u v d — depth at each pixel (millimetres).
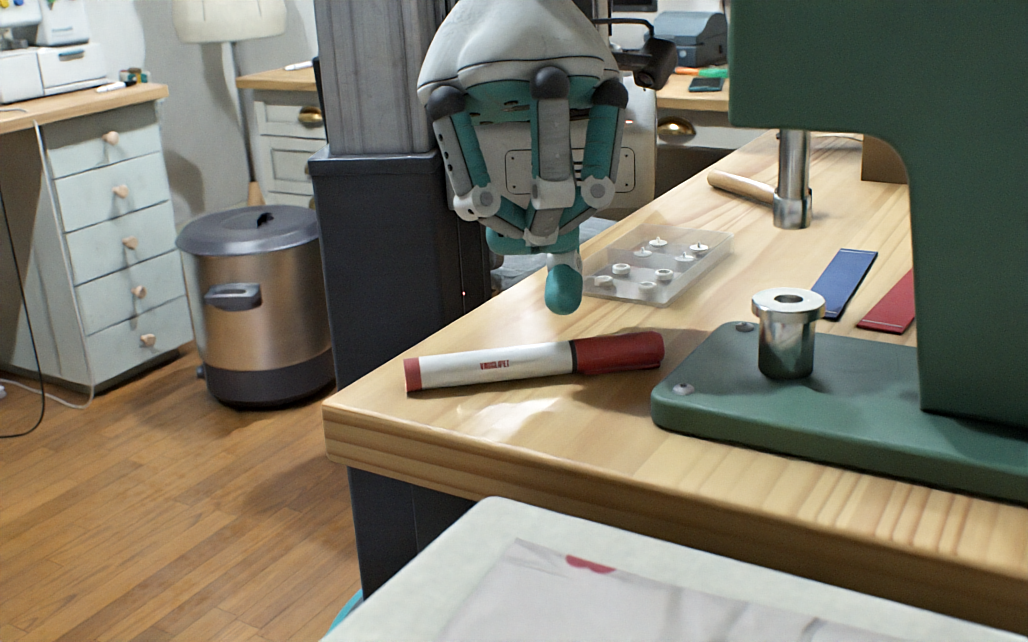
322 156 999
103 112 2600
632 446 473
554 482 470
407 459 514
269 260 2454
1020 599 375
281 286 2486
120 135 2653
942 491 423
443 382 535
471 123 523
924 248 430
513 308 646
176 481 2297
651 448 470
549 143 502
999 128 400
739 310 622
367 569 1151
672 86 2370
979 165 408
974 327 430
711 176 883
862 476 438
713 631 346
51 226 2568
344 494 2208
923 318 440
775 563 424
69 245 2569
